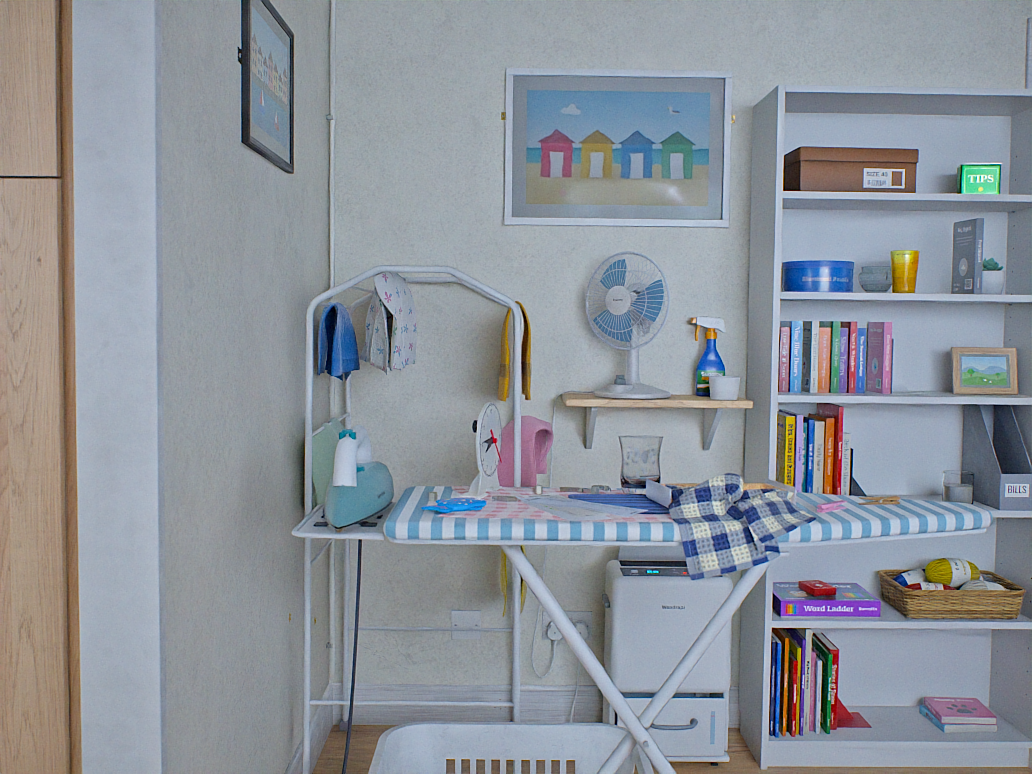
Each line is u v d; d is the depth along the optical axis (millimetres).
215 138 1819
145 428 1534
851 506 1756
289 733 2501
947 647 3035
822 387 2850
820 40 2968
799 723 2818
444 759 2364
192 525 1710
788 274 2815
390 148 2976
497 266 2997
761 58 2969
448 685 3060
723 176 2968
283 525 2412
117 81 1505
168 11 1559
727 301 3008
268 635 2269
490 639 3059
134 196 1514
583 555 3047
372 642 3057
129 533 1543
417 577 3047
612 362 3016
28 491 1651
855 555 3017
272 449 2291
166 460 1576
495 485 1879
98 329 1525
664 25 2962
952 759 2804
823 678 2860
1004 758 2805
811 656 2834
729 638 2754
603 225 2973
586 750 2368
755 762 2826
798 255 2967
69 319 1654
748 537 1576
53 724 1673
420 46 2960
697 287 3005
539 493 1840
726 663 2755
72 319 1654
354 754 2851
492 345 3010
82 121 1508
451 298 3001
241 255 2006
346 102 2967
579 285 3002
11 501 1652
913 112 2917
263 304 2192
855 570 3020
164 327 1560
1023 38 2972
